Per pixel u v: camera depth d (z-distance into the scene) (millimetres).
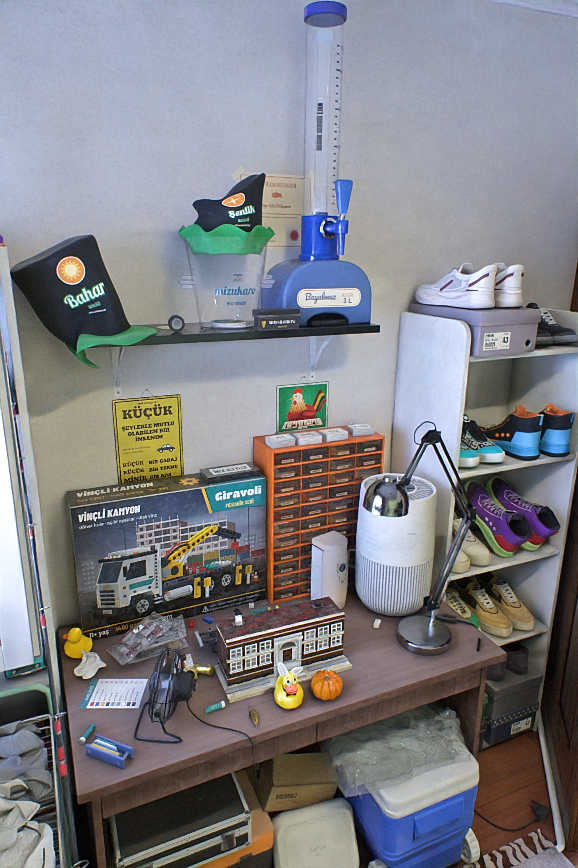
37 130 1469
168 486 1764
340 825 1830
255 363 1866
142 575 1763
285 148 1722
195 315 1748
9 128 1446
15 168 1472
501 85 1949
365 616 1882
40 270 1332
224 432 1888
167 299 1703
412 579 1813
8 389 1280
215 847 1652
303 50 1670
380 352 2041
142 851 1571
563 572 2275
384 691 1567
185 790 1741
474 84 1909
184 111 1589
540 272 2228
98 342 1377
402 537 1768
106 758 1343
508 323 1757
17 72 1423
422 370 1943
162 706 1511
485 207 2052
